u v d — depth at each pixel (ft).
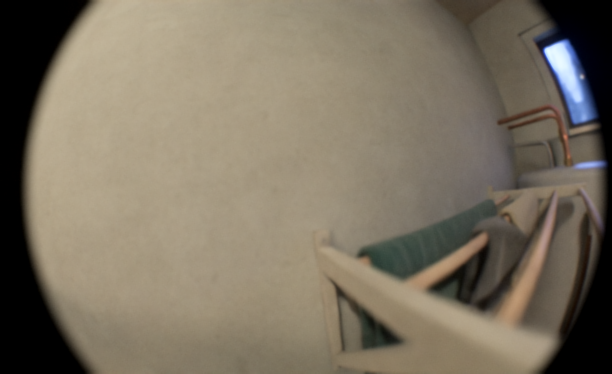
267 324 0.777
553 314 0.699
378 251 0.669
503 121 1.675
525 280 0.229
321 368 0.832
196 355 0.630
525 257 0.694
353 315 0.925
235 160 0.807
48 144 0.385
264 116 0.864
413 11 1.529
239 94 0.831
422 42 1.434
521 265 0.669
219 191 0.773
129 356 0.474
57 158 0.428
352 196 0.977
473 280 0.654
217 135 0.786
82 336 0.350
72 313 0.358
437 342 0.218
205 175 0.758
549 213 0.479
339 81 1.021
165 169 0.695
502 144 1.914
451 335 0.195
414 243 0.724
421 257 0.714
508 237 0.526
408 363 0.284
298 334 0.818
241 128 0.825
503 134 1.996
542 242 0.319
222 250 0.754
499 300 0.519
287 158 0.885
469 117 1.548
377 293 0.401
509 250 0.531
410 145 1.155
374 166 1.039
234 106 0.820
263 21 0.899
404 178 1.109
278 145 0.876
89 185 0.531
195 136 0.752
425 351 0.240
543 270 1.007
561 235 0.835
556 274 0.816
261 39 0.887
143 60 0.650
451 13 2.149
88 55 0.477
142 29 0.630
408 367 0.281
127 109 0.626
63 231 0.429
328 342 0.853
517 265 0.625
